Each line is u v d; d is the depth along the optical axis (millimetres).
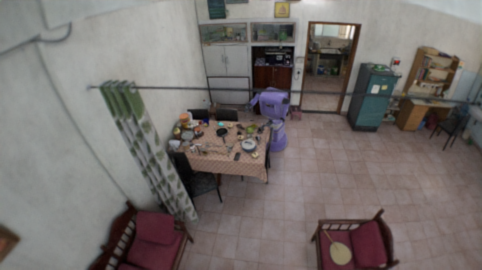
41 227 1002
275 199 2897
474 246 1740
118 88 1328
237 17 3609
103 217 1670
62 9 881
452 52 3135
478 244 1745
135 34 2042
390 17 3113
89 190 1527
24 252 823
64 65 1158
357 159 3418
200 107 4232
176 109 3162
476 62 3047
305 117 4565
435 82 3424
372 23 3257
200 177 2756
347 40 6020
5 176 785
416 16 2966
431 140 3627
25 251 831
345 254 1789
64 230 1212
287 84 4131
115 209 1844
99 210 1627
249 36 3797
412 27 3110
